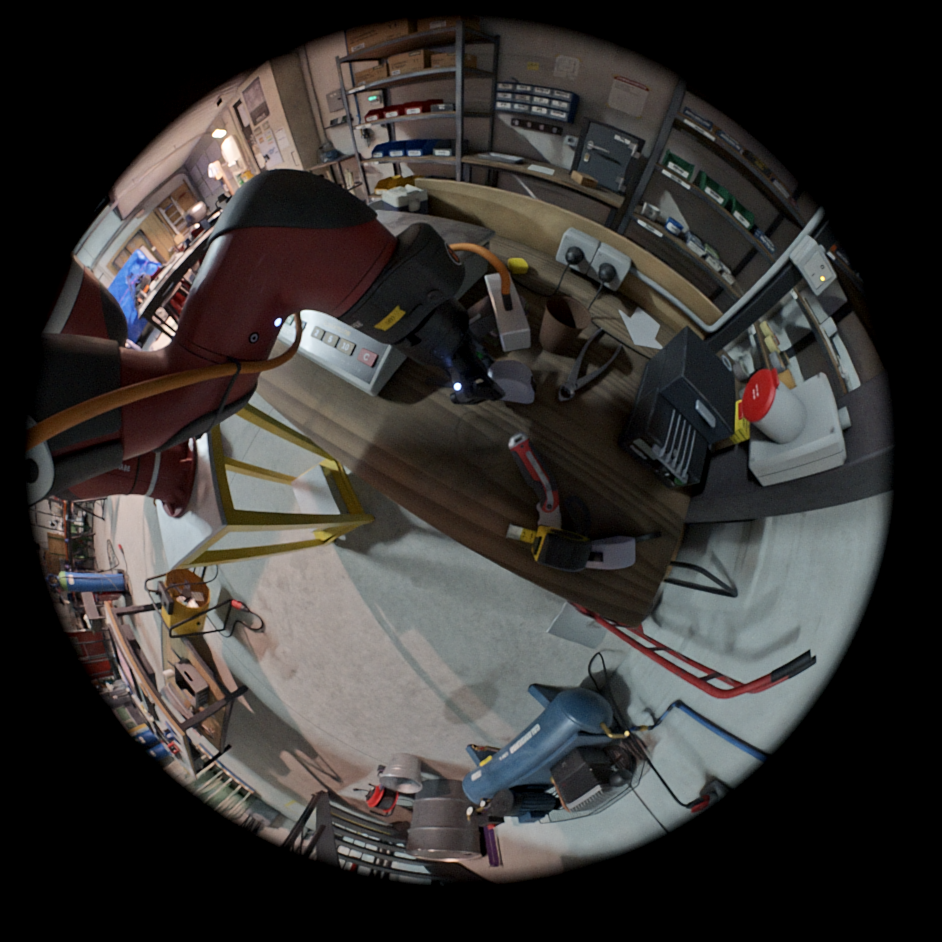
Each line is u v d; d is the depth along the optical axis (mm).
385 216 335
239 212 54
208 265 65
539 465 301
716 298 953
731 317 253
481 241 303
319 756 662
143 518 1076
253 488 1214
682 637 692
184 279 1108
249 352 115
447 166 1164
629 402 356
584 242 339
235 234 62
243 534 1139
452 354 222
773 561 402
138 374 51
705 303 291
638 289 390
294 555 1127
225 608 988
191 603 681
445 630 1051
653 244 1008
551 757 444
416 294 155
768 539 486
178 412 82
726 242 552
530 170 755
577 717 569
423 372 363
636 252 317
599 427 344
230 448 1277
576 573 292
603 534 305
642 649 475
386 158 929
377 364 311
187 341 78
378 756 738
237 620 969
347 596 1084
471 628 1055
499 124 661
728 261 649
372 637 1028
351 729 812
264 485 1221
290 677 901
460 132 636
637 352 381
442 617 1070
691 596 815
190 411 91
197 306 73
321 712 837
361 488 1229
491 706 911
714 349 340
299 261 98
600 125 392
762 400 123
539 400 353
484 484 323
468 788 447
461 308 207
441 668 989
